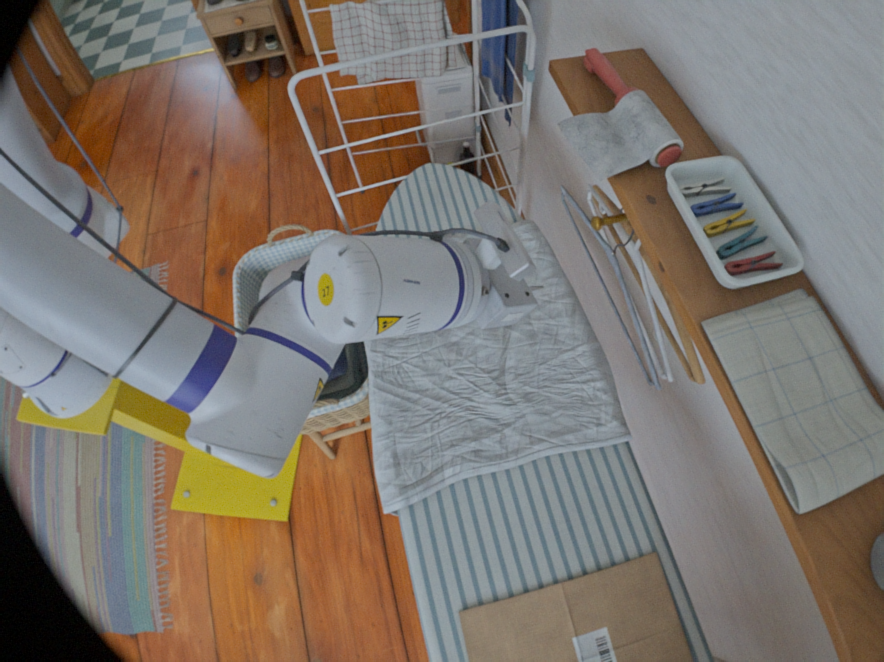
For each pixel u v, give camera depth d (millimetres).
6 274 309
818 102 470
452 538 670
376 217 2038
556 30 1110
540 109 1367
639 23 763
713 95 634
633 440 1251
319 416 1019
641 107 618
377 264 412
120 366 372
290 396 452
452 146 2098
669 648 597
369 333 421
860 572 379
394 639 1261
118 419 970
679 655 592
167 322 393
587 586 638
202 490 1429
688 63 668
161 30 2787
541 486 712
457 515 686
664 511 1144
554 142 1317
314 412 968
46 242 334
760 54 531
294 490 1462
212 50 2654
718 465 844
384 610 1300
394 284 418
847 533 398
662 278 551
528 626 610
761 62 533
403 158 2224
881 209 428
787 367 472
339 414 1055
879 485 420
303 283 467
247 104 2401
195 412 416
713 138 658
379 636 1263
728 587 889
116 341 363
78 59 2354
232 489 1439
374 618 1287
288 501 1432
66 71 2305
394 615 1295
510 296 555
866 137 425
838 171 468
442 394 778
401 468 710
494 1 1170
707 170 606
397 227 954
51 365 713
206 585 1296
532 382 794
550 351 822
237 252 1920
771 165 562
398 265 427
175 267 1871
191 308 468
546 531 679
